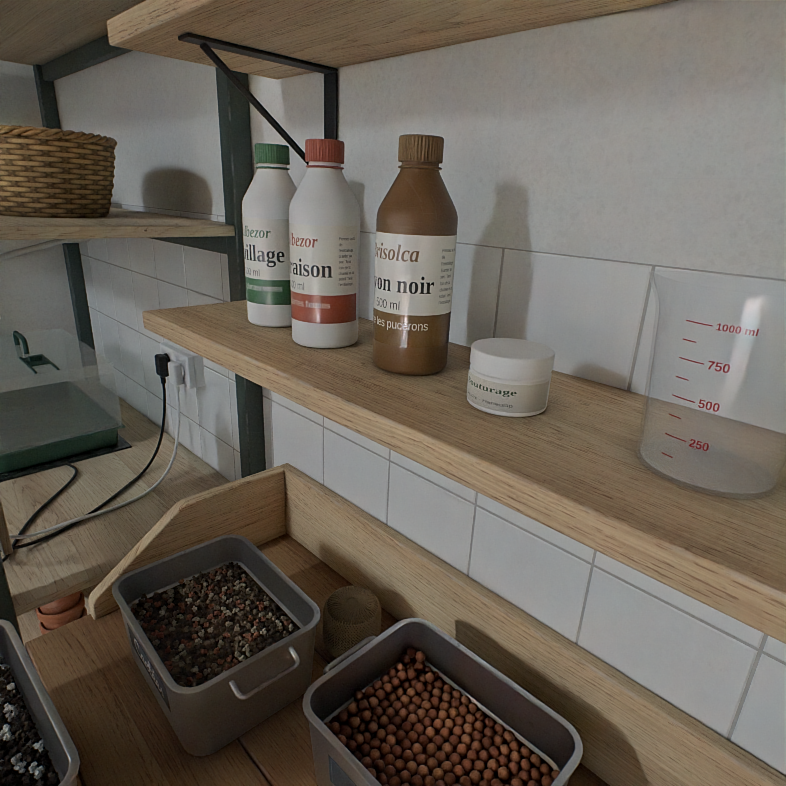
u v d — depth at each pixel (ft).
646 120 1.412
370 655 1.952
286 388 1.600
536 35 1.570
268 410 3.149
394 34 1.670
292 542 3.098
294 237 1.761
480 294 1.897
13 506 3.316
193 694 1.744
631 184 1.472
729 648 1.543
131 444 4.175
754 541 0.886
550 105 1.585
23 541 3.000
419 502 2.369
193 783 1.823
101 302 4.916
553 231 1.663
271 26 1.647
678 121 1.361
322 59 2.025
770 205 1.264
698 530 0.909
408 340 1.575
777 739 1.503
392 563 2.491
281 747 1.954
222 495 2.781
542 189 1.659
